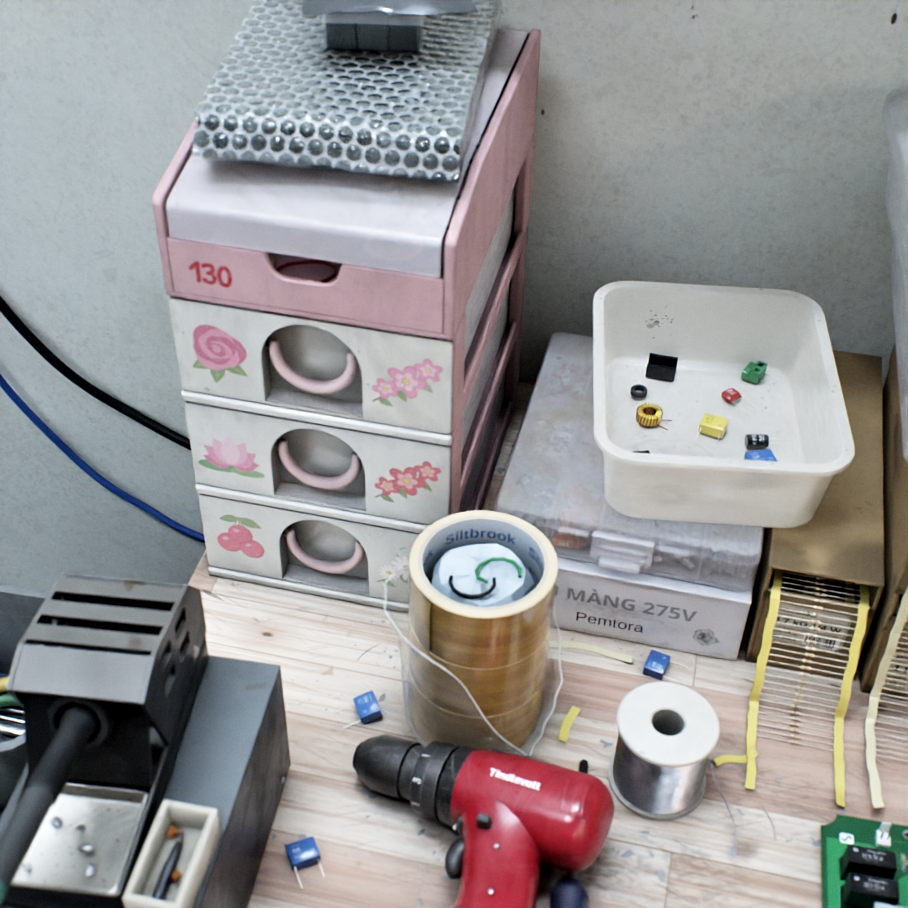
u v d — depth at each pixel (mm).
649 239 1071
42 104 1121
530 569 855
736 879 821
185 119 1098
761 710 919
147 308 1242
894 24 916
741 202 1031
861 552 895
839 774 877
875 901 793
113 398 1322
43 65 1096
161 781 720
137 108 1102
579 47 979
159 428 1329
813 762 888
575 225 1078
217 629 963
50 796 635
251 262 800
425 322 799
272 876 816
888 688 924
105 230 1193
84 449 1389
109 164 1145
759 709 920
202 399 884
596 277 1106
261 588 994
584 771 871
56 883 682
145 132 1115
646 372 1018
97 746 702
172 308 840
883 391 1062
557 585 942
